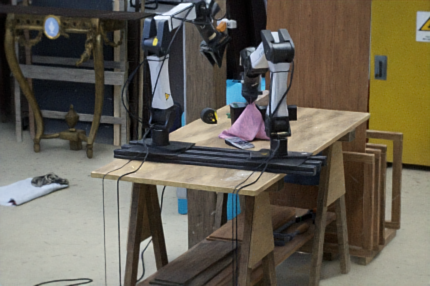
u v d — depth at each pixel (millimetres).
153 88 4624
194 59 5532
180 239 5998
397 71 7059
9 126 8299
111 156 7523
